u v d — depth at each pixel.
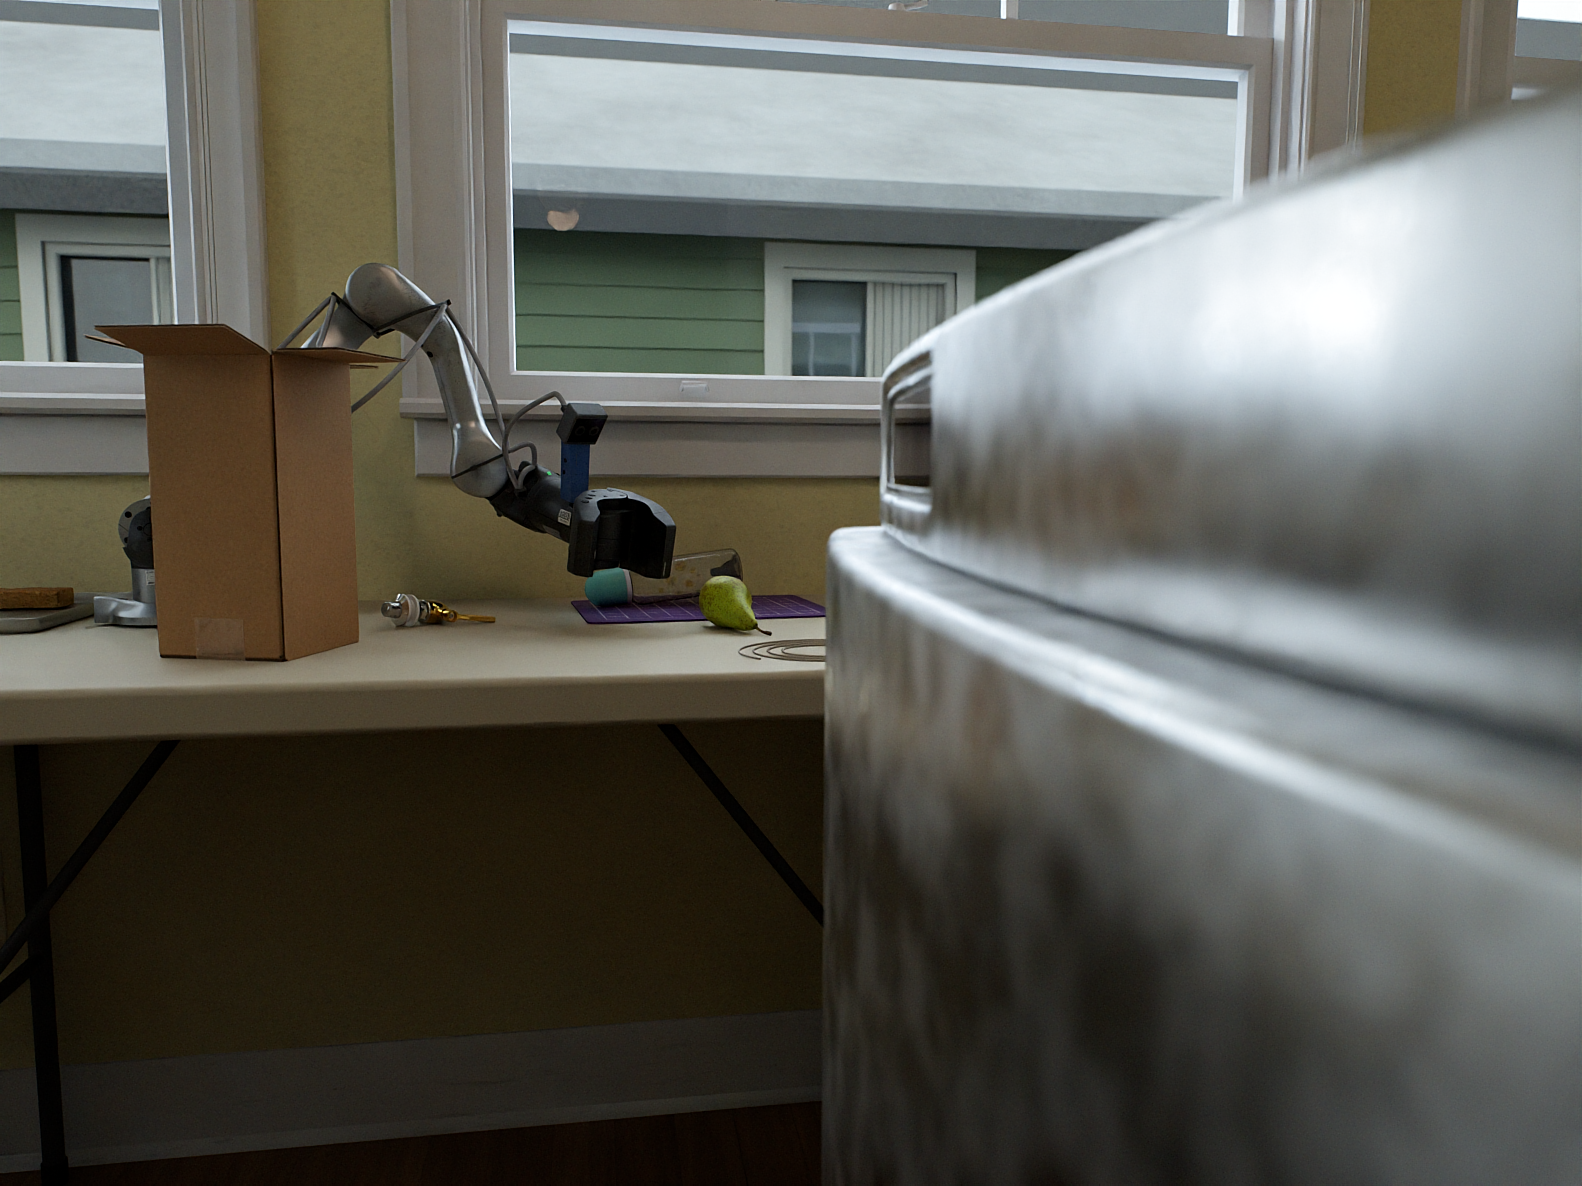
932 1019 0.323
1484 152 0.167
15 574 1.466
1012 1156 0.264
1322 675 0.208
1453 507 0.174
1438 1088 0.140
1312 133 1.683
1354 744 0.163
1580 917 0.121
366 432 1.519
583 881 1.632
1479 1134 0.134
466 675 0.990
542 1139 1.602
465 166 1.495
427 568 1.550
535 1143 1.593
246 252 1.452
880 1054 0.392
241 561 1.045
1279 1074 0.168
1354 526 0.195
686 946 1.667
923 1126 0.334
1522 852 0.129
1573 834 0.126
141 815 1.522
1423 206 0.179
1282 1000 0.167
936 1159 0.321
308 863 1.565
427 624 1.302
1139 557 0.265
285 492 1.044
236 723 0.945
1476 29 1.699
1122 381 0.271
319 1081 1.585
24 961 1.440
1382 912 0.148
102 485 1.472
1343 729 0.172
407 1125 1.608
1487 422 0.168
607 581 1.431
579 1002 1.649
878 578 0.409
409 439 1.529
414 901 1.595
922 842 0.331
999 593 0.353
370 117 1.479
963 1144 0.297
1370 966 0.150
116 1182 1.501
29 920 1.214
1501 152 0.164
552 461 1.549
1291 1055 0.166
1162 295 0.253
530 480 1.391
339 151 1.477
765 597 1.563
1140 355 0.263
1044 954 0.244
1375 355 0.189
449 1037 1.619
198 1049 1.567
